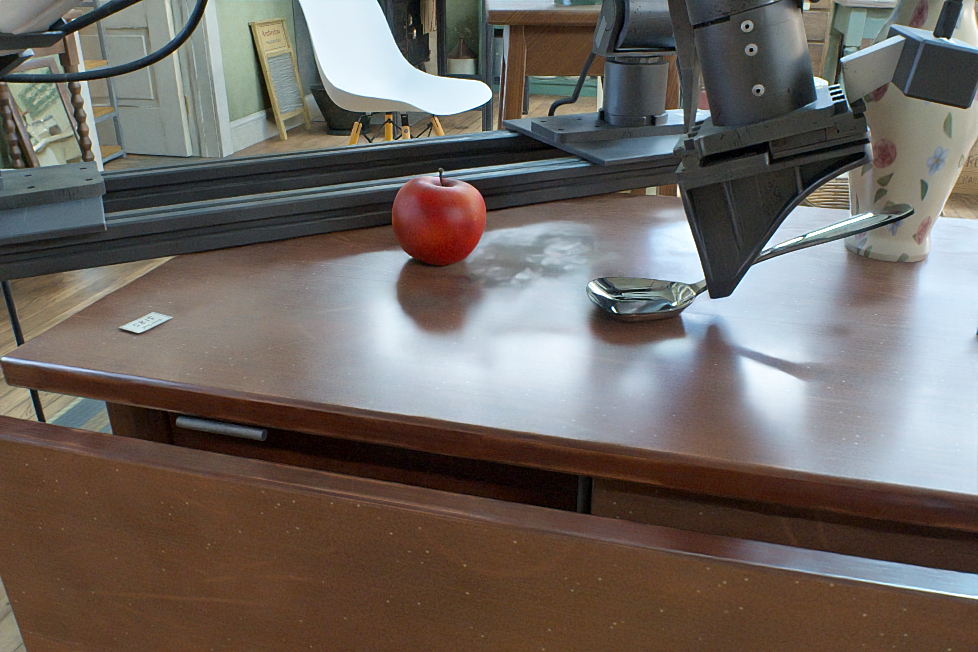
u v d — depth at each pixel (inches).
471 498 14.10
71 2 19.50
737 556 12.73
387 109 101.59
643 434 14.54
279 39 169.62
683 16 20.15
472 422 14.90
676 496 14.94
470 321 18.92
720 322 18.90
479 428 14.76
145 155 157.72
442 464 17.04
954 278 21.49
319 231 24.47
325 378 16.40
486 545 13.71
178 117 152.17
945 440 14.32
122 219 22.12
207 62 148.33
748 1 15.80
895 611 12.19
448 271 21.83
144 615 16.97
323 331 18.41
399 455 17.24
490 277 21.37
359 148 29.93
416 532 13.99
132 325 18.61
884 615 12.27
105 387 16.69
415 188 21.44
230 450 18.45
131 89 152.53
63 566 17.01
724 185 17.23
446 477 17.16
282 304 19.80
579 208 27.14
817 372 16.66
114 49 149.96
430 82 112.55
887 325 18.76
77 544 16.57
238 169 27.90
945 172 21.21
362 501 14.06
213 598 16.13
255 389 15.98
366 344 17.81
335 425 15.52
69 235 20.82
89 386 16.81
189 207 23.22
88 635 17.82
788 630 12.84
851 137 16.14
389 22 160.28
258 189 28.48
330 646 15.82
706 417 15.06
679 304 19.21
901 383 16.23
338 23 107.74
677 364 16.98
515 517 13.63
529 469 16.52
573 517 13.63
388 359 17.17
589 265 22.27
